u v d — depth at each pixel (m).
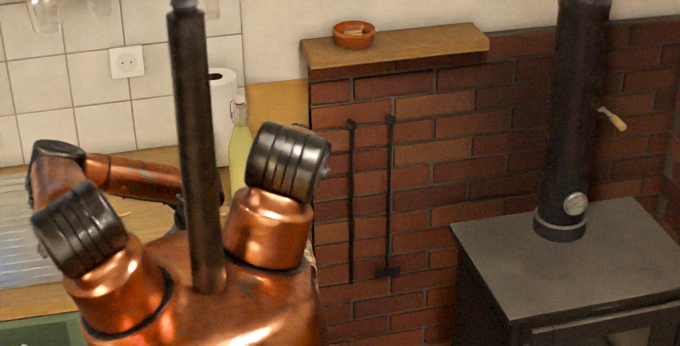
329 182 2.800
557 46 2.321
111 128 2.591
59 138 2.571
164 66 2.540
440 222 2.957
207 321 1.452
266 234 1.542
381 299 3.053
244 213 1.547
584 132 2.389
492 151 2.875
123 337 1.459
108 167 1.748
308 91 2.675
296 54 2.618
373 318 3.086
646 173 3.049
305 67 2.642
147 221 2.337
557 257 2.482
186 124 1.360
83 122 2.564
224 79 2.470
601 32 2.264
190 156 1.385
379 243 2.946
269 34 2.572
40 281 2.121
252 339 1.430
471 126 2.814
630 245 2.519
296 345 1.466
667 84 2.901
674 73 2.887
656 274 2.406
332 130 2.725
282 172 1.522
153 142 2.640
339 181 2.805
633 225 2.599
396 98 2.719
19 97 2.489
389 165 2.784
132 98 2.563
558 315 2.305
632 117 2.932
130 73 2.518
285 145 1.525
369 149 2.783
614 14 2.776
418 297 3.083
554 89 2.373
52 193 1.443
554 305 2.313
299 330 1.473
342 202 2.843
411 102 2.730
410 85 2.703
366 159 2.788
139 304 1.448
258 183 1.544
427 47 2.547
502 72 2.749
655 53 2.836
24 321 2.098
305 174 1.518
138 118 2.595
